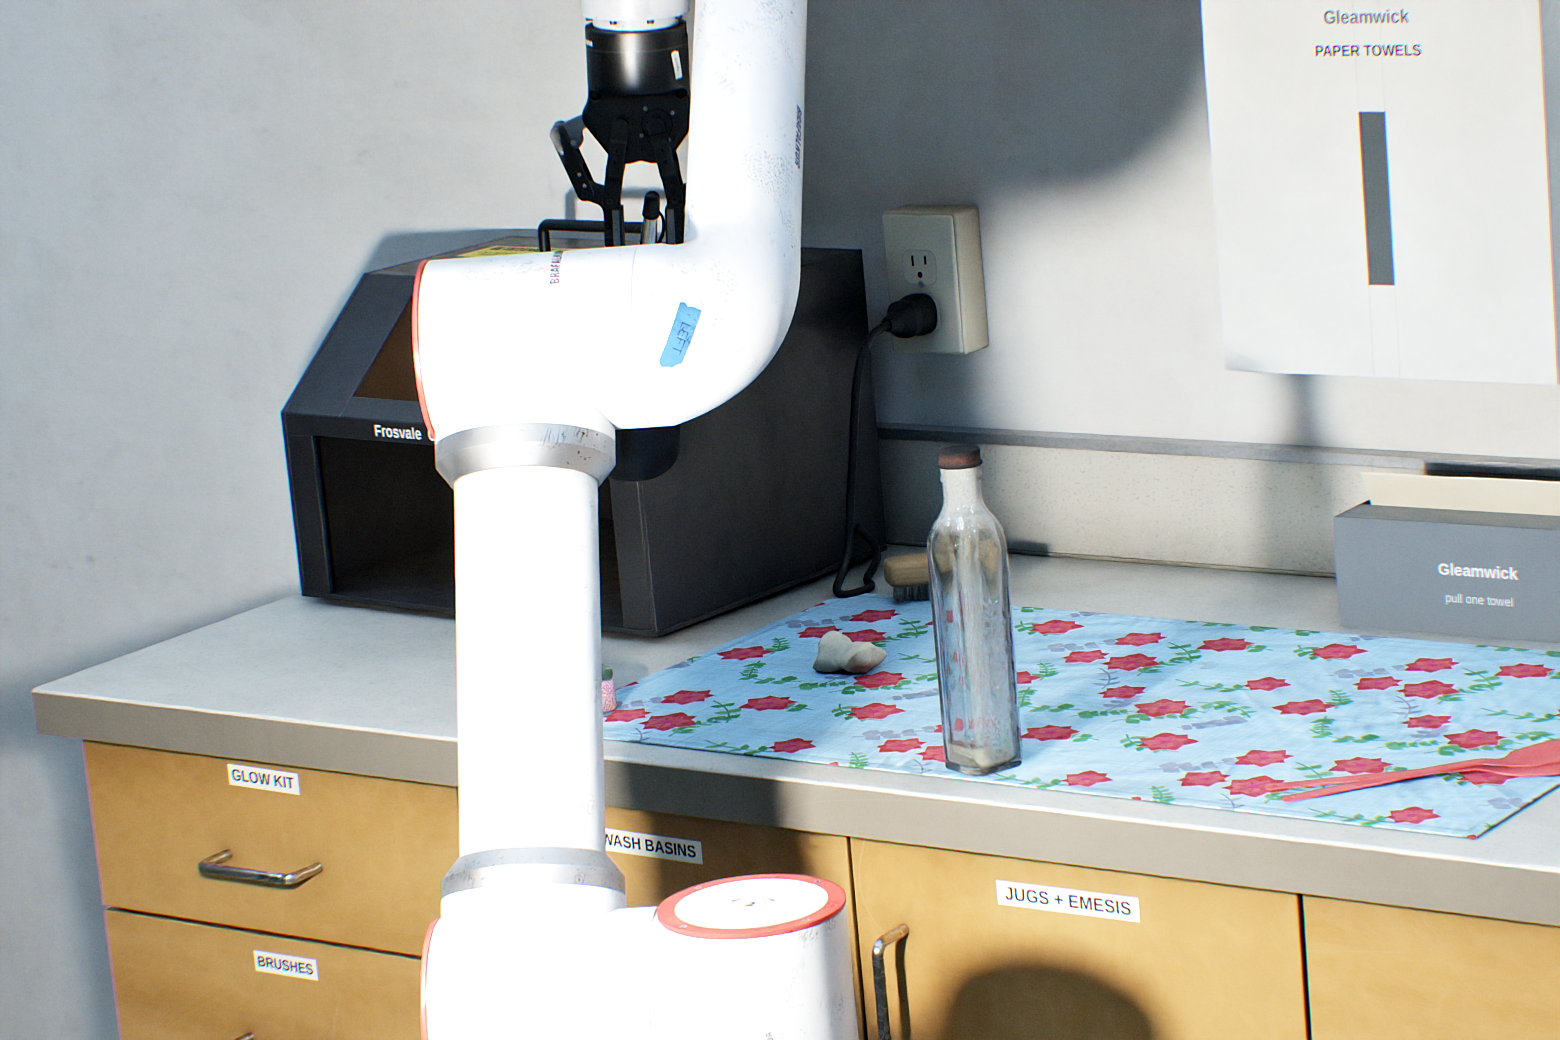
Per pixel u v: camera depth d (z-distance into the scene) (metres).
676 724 3.051
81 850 4.292
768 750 2.961
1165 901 2.772
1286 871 2.669
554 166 3.713
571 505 2.617
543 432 2.607
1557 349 3.049
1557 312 3.045
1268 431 3.341
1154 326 3.381
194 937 3.339
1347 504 3.291
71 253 4.100
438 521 3.658
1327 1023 2.718
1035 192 3.419
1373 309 3.127
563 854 2.550
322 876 3.237
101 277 4.083
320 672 3.303
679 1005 2.506
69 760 4.271
